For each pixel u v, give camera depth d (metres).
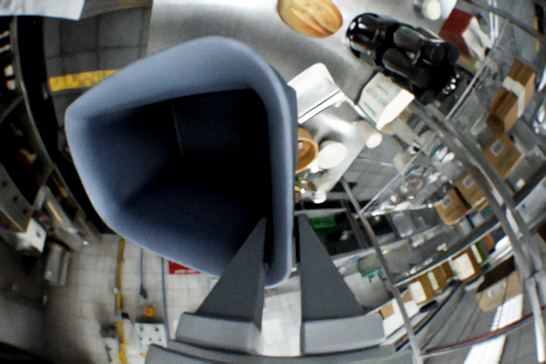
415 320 2.432
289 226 0.079
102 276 1.572
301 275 0.078
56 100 0.695
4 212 0.338
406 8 0.301
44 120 0.730
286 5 0.263
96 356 0.957
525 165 1.599
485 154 0.689
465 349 1.388
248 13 0.298
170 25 0.271
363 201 3.111
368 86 0.487
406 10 0.306
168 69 0.064
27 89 0.479
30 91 0.515
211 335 0.054
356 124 0.604
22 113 0.460
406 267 3.244
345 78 0.476
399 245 2.981
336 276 0.076
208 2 0.257
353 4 0.303
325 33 0.310
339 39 0.380
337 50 0.404
